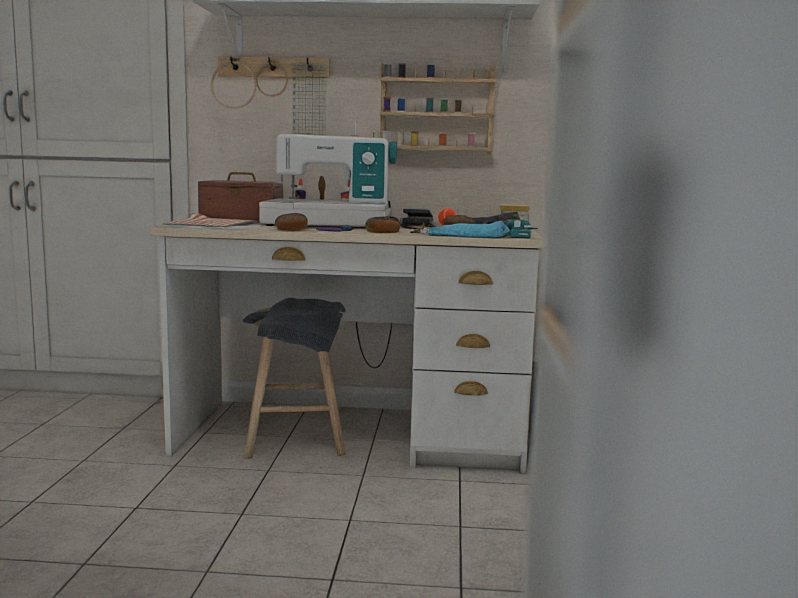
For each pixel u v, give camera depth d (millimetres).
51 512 2080
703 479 167
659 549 178
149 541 1938
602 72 199
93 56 2856
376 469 2423
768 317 158
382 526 2046
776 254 156
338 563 1858
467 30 2750
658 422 175
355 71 2805
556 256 813
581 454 216
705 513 168
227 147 2891
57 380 3112
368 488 2281
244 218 2687
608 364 211
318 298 2897
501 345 2325
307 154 2493
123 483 2274
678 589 173
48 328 3058
